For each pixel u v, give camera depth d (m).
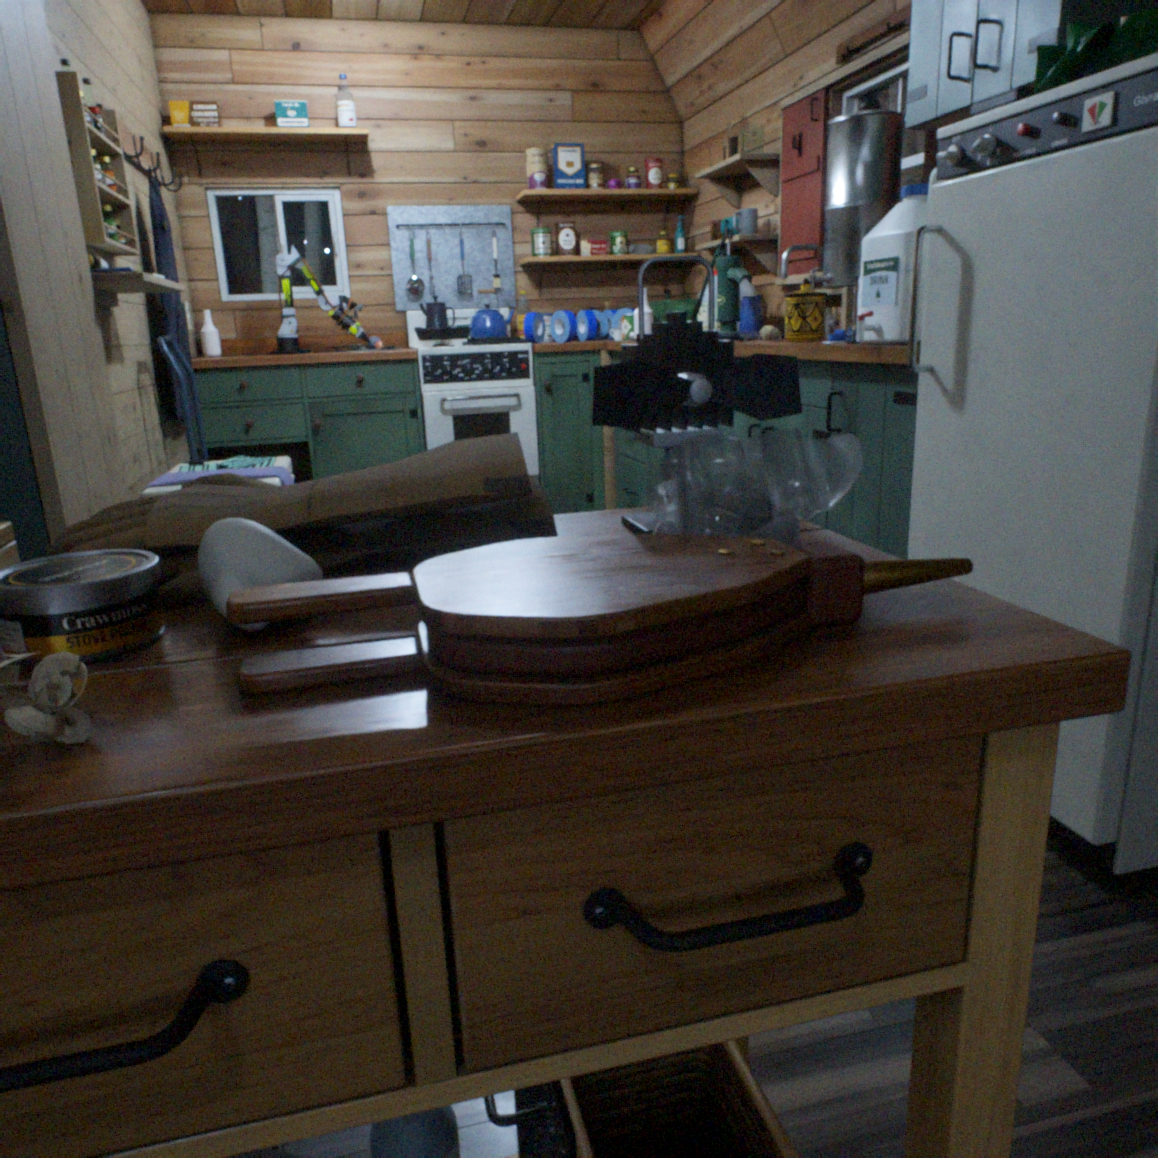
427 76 4.217
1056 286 1.457
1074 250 1.414
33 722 0.369
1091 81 1.350
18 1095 0.383
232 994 0.393
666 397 0.690
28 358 1.719
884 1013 1.292
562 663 0.408
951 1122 0.534
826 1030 1.266
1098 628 1.446
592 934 0.433
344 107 4.043
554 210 4.509
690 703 0.407
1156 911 1.485
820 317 2.549
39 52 1.963
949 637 0.476
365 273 4.370
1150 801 1.508
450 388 4.021
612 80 4.418
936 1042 0.540
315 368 3.845
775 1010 0.476
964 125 1.628
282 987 0.400
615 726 0.389
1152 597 1.405
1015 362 1.565
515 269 4.535
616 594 0.427
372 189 4.283
